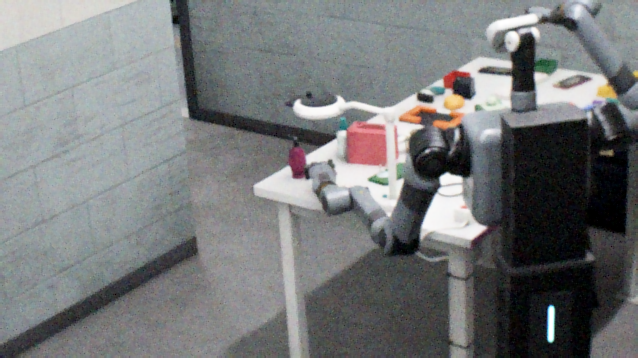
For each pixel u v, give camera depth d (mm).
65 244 4650
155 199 4992
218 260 5130
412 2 5594
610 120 2910
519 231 2761
